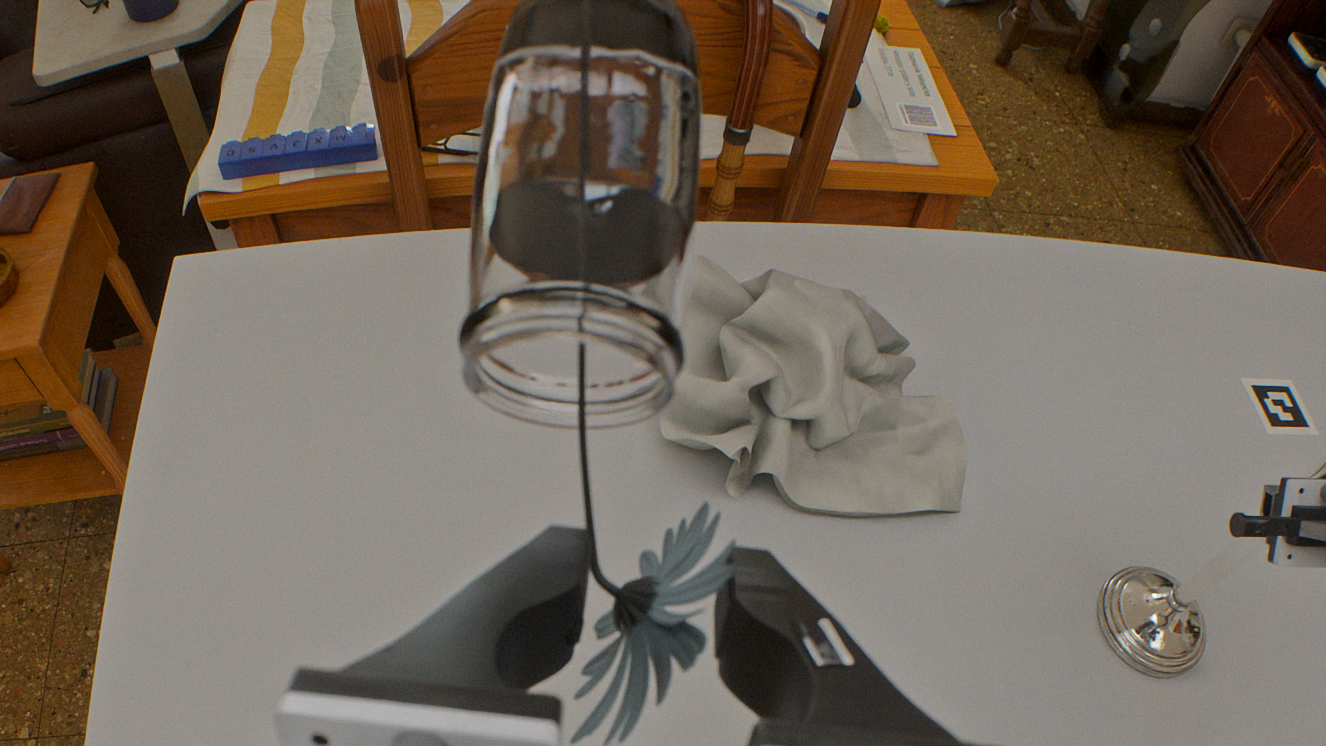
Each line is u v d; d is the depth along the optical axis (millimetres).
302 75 981
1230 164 1741
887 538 626
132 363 1459
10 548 1564
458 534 627
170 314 704
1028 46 2113
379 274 713
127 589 615
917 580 614
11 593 1532
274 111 956
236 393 672
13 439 1342
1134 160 1956
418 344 686
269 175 912
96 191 1286
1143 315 708
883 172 917
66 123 1148
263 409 666
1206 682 589
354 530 628
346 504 636
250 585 615
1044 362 685
